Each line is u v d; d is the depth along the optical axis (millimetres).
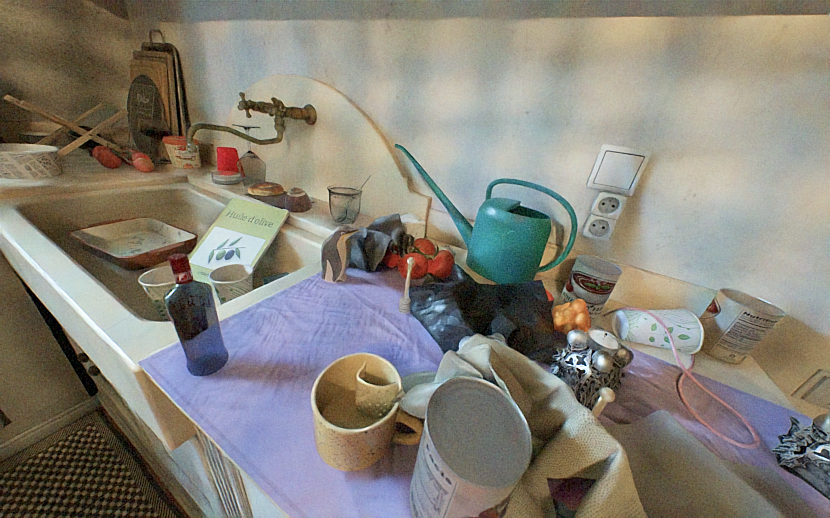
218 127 720
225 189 910
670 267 570
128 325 395
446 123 694
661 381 415
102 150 941
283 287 528
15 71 1021
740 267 518
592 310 521
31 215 702
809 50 404
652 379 416
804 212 458
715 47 446
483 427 200
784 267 490
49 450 917
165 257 748
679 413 367
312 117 845
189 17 1023
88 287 453
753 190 478
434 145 729
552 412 247
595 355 338
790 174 452
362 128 784
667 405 376
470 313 497
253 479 239
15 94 1036
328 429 226
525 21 552
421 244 614
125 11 1204
